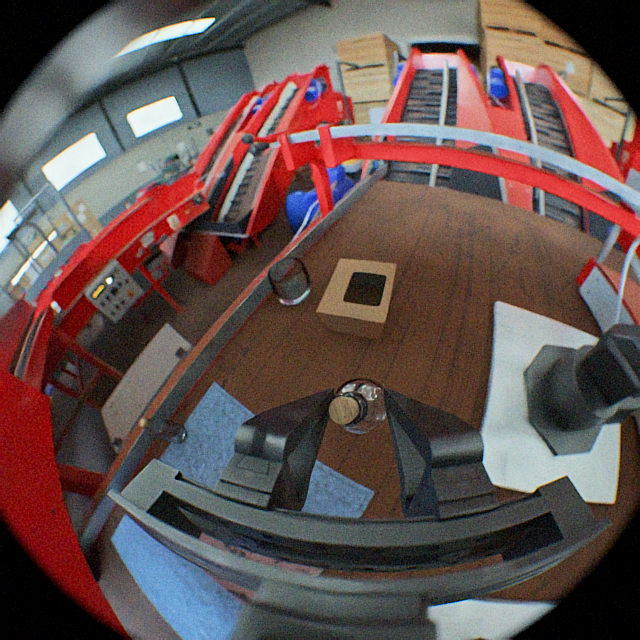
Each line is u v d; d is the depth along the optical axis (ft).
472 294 1.323
